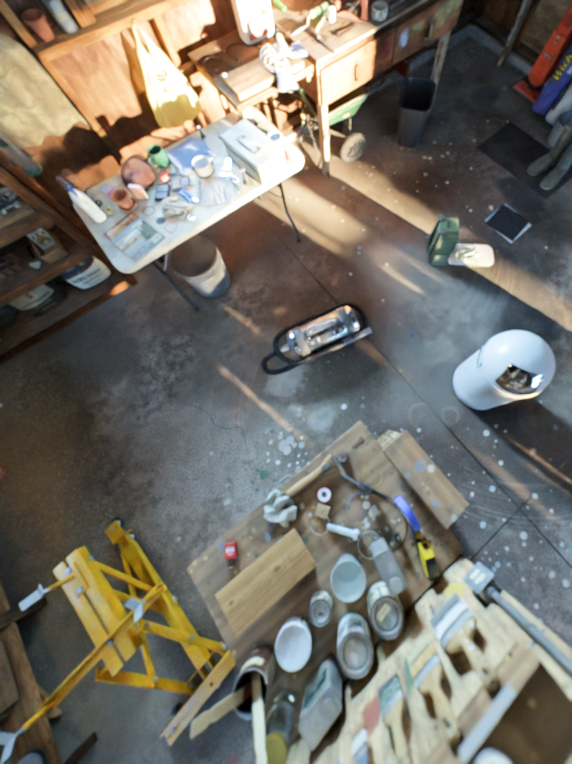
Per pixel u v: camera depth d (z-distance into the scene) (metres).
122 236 1.823
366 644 1.063
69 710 1.776
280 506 1.263
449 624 0.862
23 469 2.138
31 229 1.824
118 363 2.360
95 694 1.791
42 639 1.866
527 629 0.738
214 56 2.068
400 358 2.368
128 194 1.826
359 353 2.381
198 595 1.915
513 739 0.548
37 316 2.371
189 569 1.229
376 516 1.283
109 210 1.855
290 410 2.252
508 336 1.723
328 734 0.992
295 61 1.999
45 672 1.823
